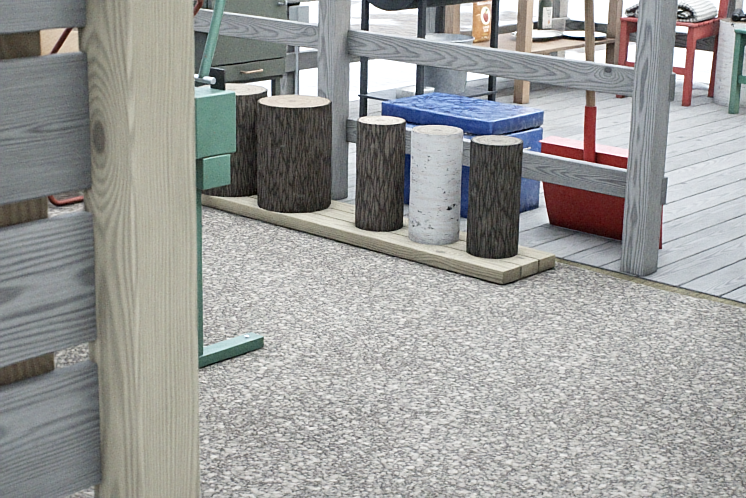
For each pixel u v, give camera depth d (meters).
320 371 3.691
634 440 3.303
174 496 1.640
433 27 7.828
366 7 6.586
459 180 4.684
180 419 1.623
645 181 4.477
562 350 3.881
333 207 5.146
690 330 4.064
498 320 4.115
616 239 4.967
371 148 4.768
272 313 4.133
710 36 7.978
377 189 4.797
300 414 3.414
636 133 4.465
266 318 4.090
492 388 3.600
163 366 1.587
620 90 4.557
